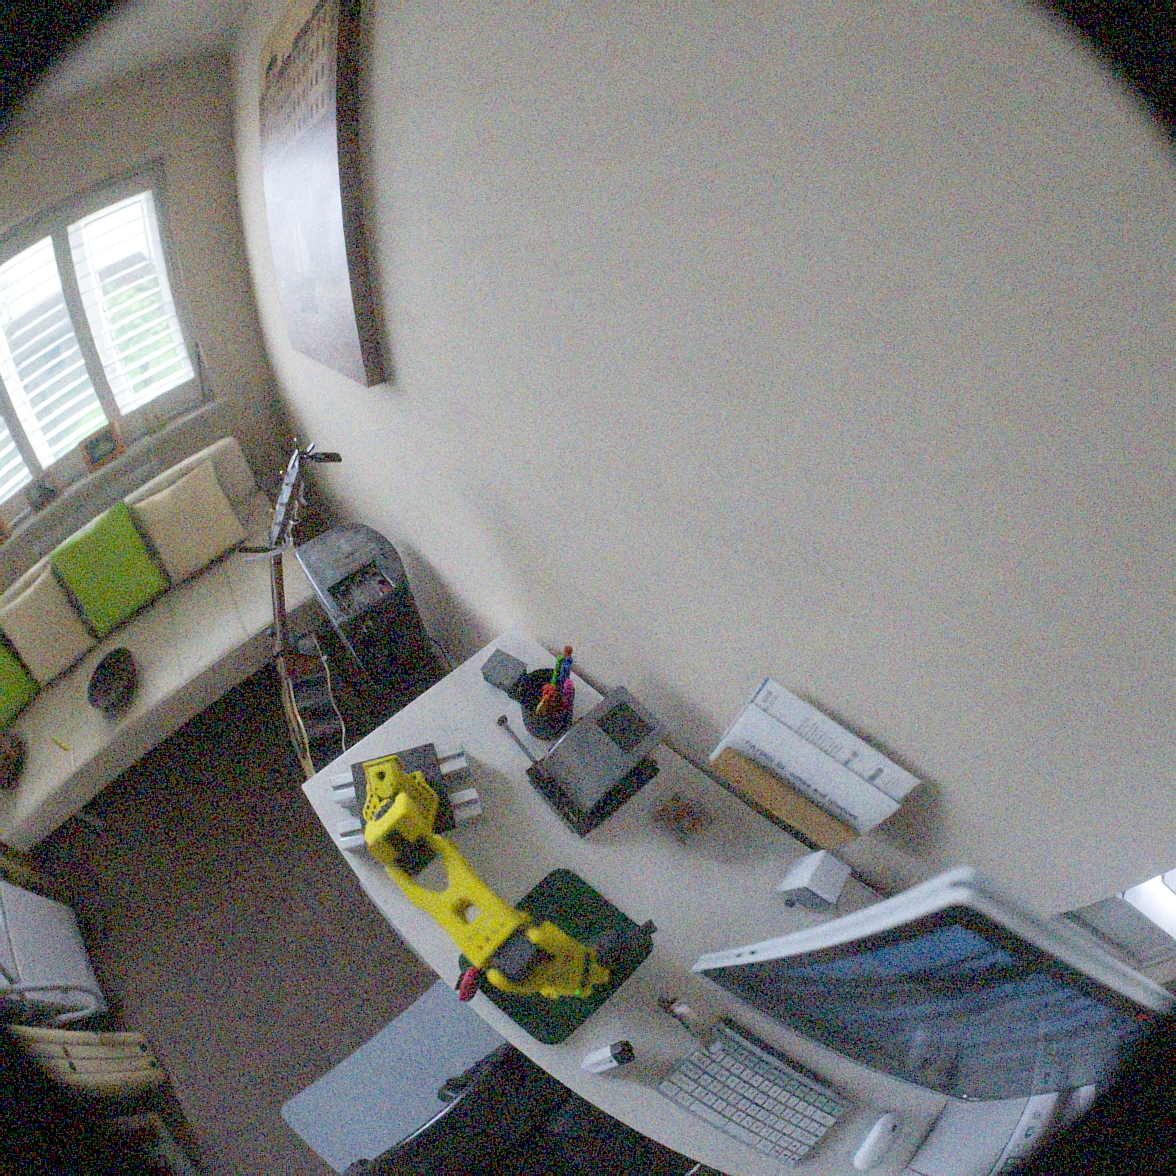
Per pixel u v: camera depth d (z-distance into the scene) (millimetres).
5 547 701
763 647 431
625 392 387
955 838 330
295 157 467
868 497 276
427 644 1181
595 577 582
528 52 204
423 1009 715
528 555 679
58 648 798
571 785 532
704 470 374
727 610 443
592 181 273
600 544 537
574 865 510
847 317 219
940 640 277
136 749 843
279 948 744
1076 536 160
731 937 431
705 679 529
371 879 461
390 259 517
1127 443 109
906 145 121
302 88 336
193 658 1029
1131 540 125
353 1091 469
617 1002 370
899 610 297
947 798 324
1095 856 172
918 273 169
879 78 99
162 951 572
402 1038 637
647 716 551
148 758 1046
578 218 305
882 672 334
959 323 168
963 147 97
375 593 953
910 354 202
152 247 882
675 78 173
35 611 713
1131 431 104
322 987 695
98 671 846
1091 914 195
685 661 539
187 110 507
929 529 250
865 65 97
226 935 713
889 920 157
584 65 195
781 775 430
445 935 421
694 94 176
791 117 153
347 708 1375
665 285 297
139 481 1215
